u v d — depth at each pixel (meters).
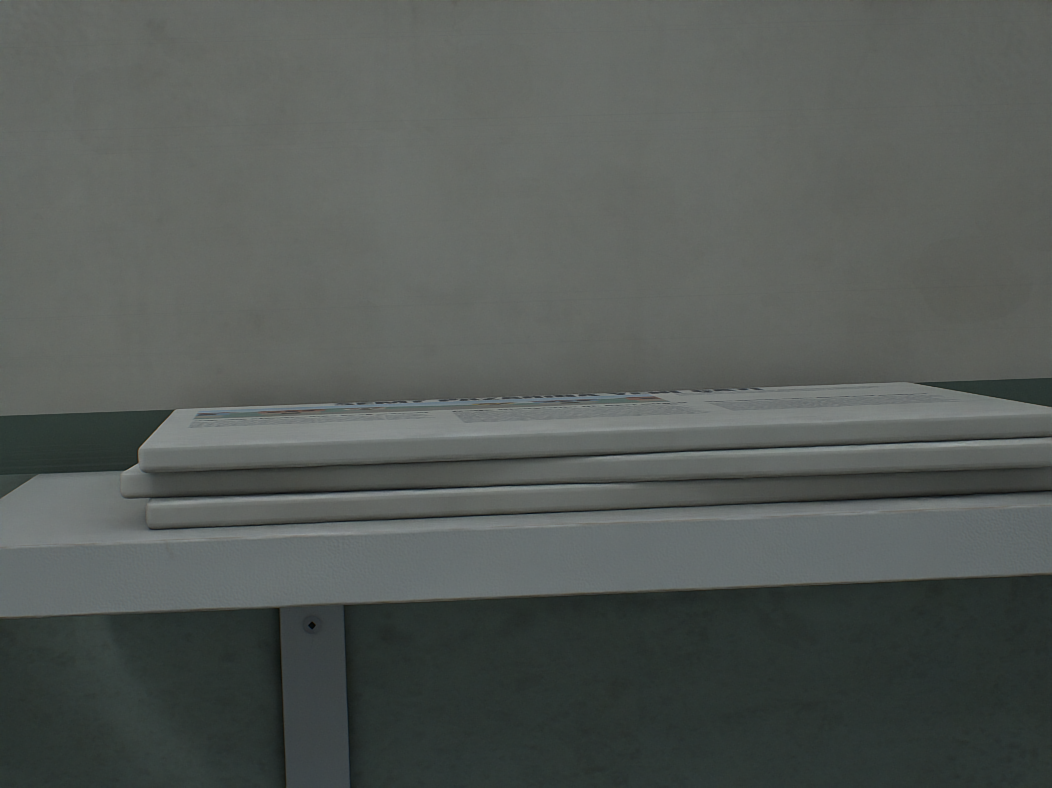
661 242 0.914
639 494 0.695
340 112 0.903
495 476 0.693
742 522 0.667
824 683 0.927
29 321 0.898
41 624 0.903
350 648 0.912
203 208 0.901
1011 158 0.923
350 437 0.688
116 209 0.898
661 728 0.923
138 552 0.655
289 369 0.906
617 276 0.914
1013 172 0.923
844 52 0.916
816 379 0.921
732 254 0.917
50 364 0.899
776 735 0.926
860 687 0.928
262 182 0.902
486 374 0.912
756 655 0.924
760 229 0.917
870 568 0.671
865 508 0.678
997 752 0.933
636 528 0.665
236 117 0.900
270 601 0.658
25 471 0.900
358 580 0.660
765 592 0.923
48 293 0.898
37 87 0.894
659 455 0.695
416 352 0.909
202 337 0.903
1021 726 0.934
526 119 0.908
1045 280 0.926
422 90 0.905
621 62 0.910
